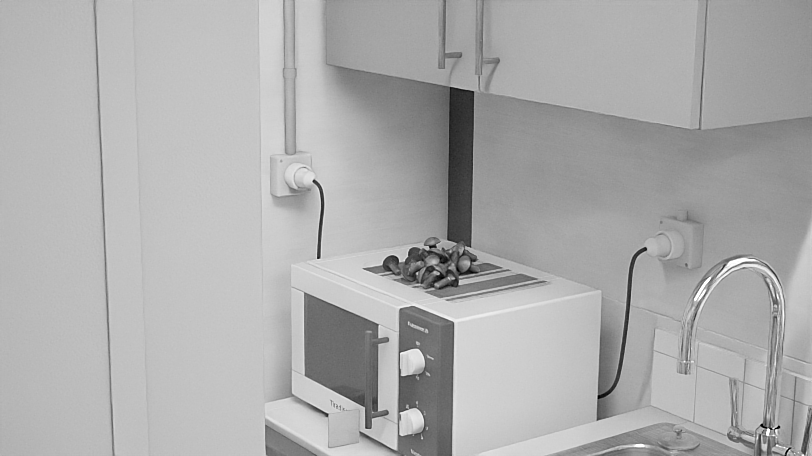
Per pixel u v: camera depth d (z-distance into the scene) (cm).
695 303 192.8
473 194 276.7
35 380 42.0
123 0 41.3
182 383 45.2
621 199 242.7
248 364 46.6
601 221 247.5
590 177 248.4
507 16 212.1
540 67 207.4
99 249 42.5
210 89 43.8
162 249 43.8
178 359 44.9
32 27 39.9
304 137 260.9
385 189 274.1
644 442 224.1
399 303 228.7
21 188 40.6
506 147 266.5
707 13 182.3
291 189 257.8
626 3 191.3
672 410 237.0
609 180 244.5
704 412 231.0
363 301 234.6
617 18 193.1
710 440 224.7
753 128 216.8
